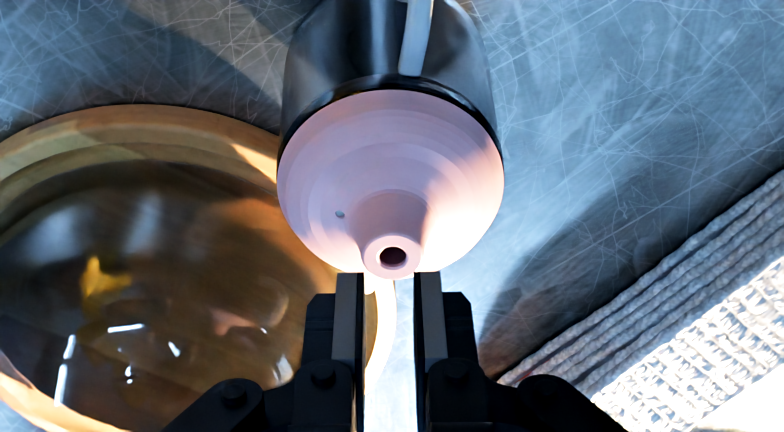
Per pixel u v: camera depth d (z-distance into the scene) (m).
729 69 0.408
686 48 0.402
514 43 0.399
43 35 0.393
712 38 0.400
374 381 0.490
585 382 0.460
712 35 0.399
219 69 0.404
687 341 0.438
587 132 0.425
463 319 0.251
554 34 0.397
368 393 0.517
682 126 0.424
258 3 0.387
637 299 0.462
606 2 0.390
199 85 0.408
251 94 0.411
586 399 0.218
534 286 0.476
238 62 0.402
